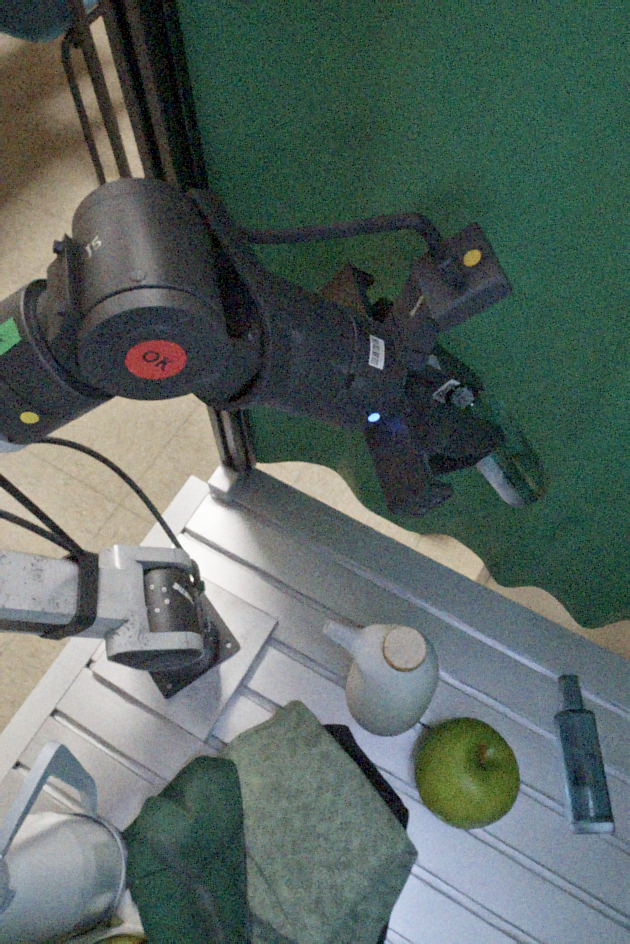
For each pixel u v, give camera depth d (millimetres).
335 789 611
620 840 677
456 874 657
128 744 710
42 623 526
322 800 604
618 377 449
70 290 271
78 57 2328
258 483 840
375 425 366
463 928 638
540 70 331
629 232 378
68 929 551
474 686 733
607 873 657
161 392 301
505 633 758
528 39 321
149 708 725
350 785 618
